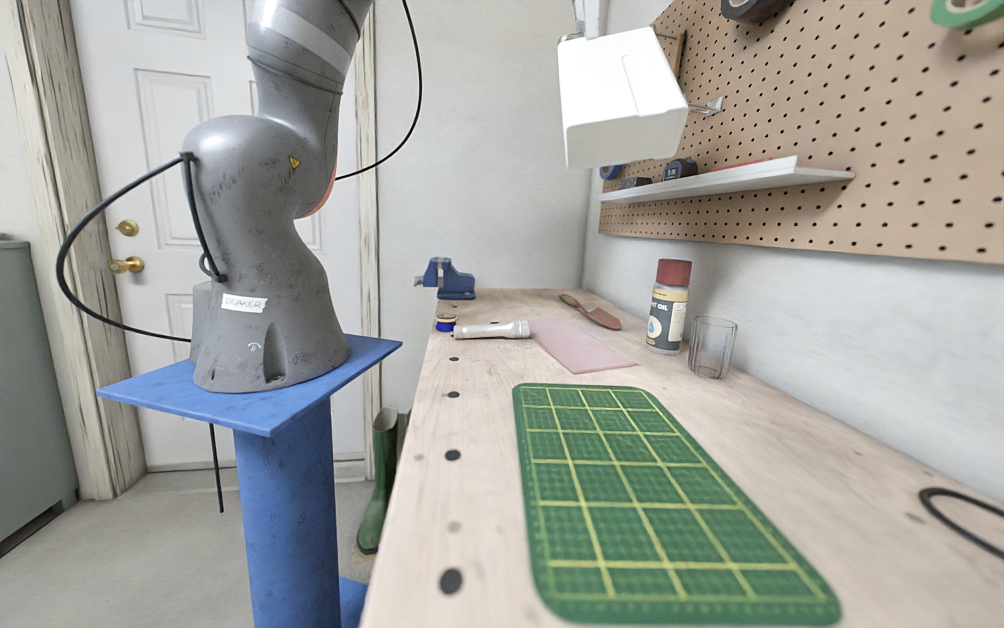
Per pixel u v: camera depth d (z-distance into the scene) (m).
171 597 0.904
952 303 0.340
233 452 1.354
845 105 0.420
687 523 0.264
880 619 0.206
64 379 1.107
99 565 0.974
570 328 0.763
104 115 1.078
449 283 1.032
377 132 1.116
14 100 0.940
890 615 0.209
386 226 1.178
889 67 0.378
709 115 0.646
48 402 1.081
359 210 1.154
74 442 1.149
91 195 1.089
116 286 1.177
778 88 0.509
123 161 1.109
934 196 0.340
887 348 0.391
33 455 1.045
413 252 1.210
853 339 0.424
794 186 0.481
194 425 1.309
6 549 1.006
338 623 0.720
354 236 1.270
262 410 0.442
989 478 0.314
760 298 0.554
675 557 0.236
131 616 0.857
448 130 1.151
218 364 0.482
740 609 0.205
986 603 0.219
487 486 0.295
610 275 1.089
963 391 0.332
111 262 1.098
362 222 1.150
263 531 0.568
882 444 0.386
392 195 1.162
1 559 0.977
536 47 1.145
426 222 1.198
